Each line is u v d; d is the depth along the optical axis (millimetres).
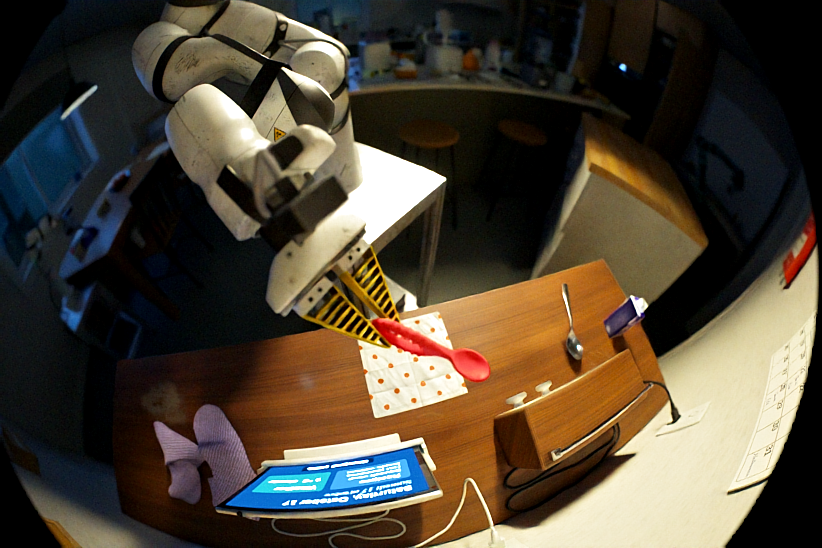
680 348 711
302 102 247
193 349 1287
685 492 73
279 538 269
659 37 855
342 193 179
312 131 184
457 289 1507
